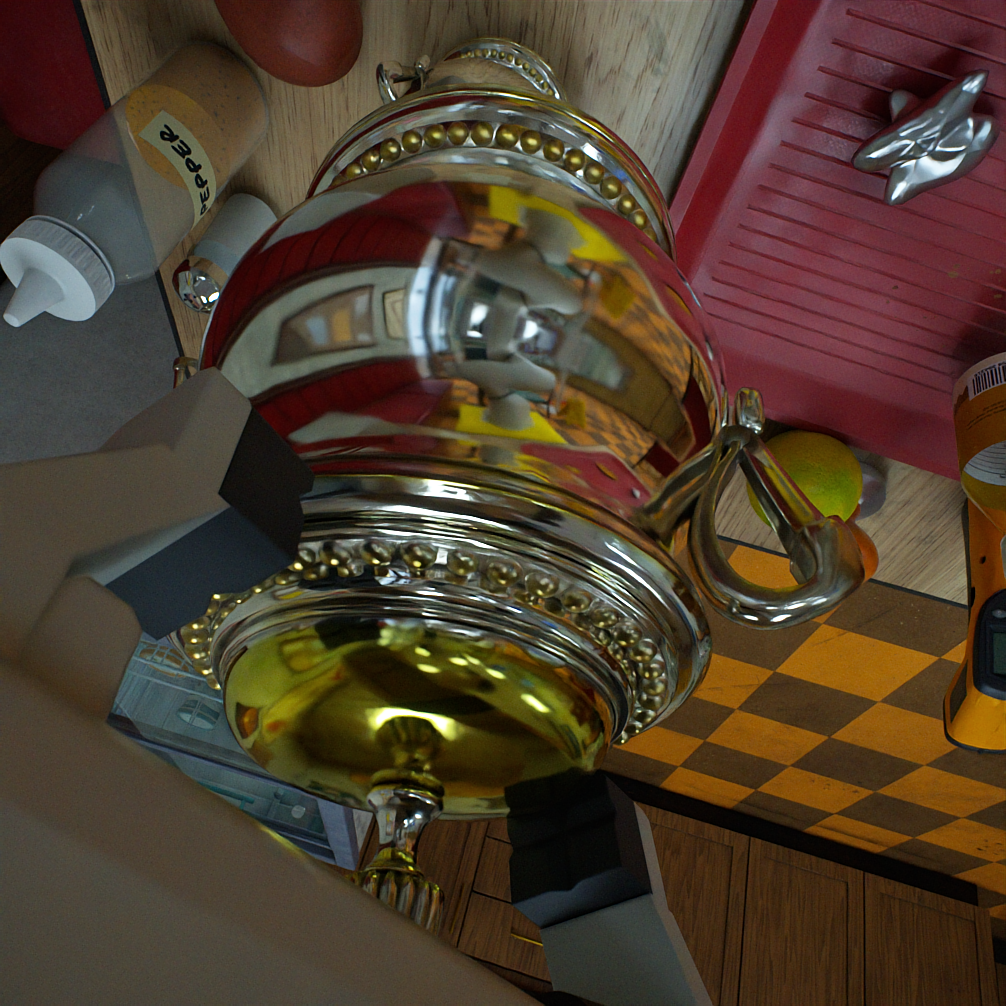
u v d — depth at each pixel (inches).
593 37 14.70
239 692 3.80
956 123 13.43
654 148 16.03
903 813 111.03
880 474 21.35
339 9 13.96
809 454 19.25
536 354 3.95
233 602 3.83
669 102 15.25
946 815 107.80
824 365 18.98
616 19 14.36
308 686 3.52
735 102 14.21
